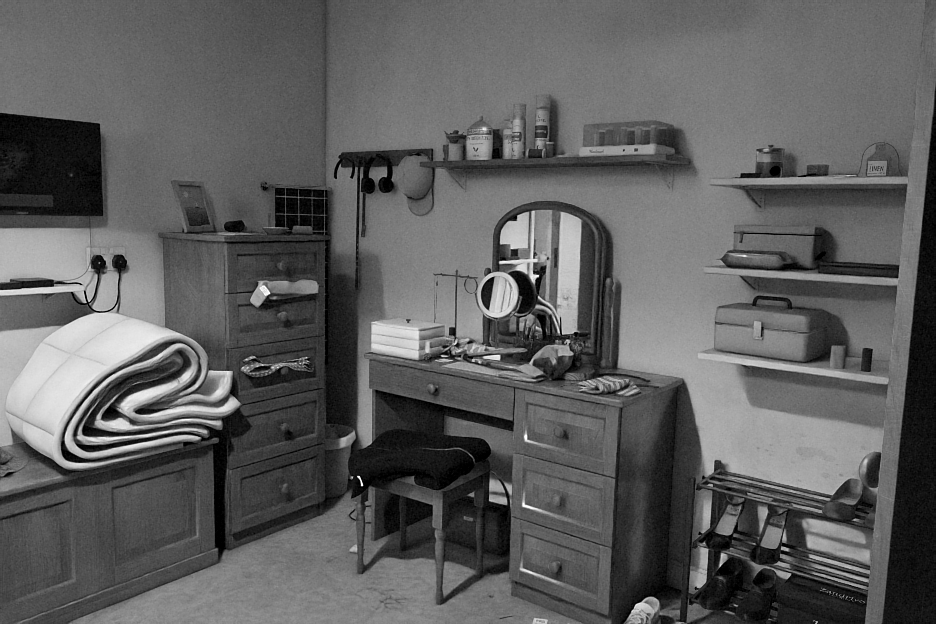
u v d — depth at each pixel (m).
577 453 2.385
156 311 3.038
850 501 2.228
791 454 2.426
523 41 2.905
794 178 2.092
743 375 2.498
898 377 0.718
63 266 2.739
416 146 3.284
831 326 2.319
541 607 2.545
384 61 3.355
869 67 2.194
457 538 2.992
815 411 2.369
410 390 2.800
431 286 3.302
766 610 2.312
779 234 2.259
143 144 2.928
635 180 2.672
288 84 3.431
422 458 2.475
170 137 3.012
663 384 2.494
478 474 2.625
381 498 3.031
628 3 2.630
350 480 3.700
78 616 2.406
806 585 2.286
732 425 2.536
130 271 2.937
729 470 2.555
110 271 2.876
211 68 3.123
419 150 3.255
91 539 2.423
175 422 2.585
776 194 2.384
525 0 2.884
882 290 2.224
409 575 2.747
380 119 3.401
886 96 2.174
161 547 2.630
